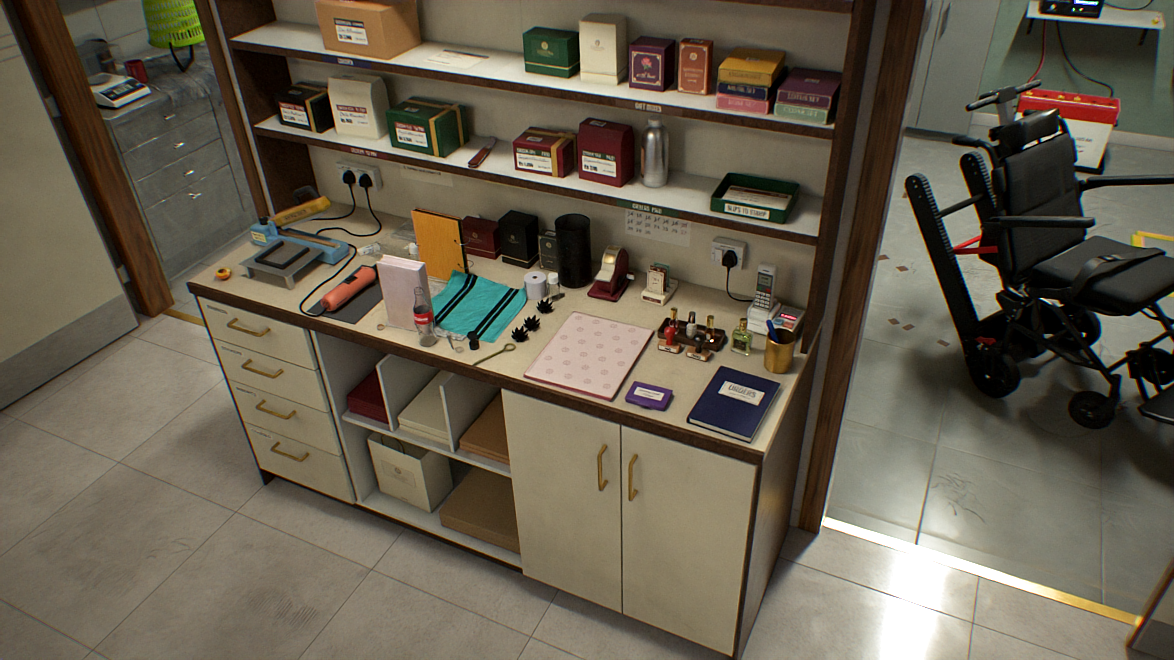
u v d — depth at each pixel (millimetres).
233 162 4363
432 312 2235
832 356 2420
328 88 2486
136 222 3795
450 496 2796
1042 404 3325
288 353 2533
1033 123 3093
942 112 5149
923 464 3087
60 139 3390
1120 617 2554
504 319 2360
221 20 2454
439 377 2711
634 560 2341
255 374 2683
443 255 2470
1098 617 2558
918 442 3179
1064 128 3239
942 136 5271
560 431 2174
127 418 3431
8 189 3270
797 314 2279
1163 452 3097
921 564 2734
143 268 3885
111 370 3689
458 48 2349
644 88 2049
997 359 3274
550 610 2639
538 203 2569
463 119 2439
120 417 3437
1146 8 4748
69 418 3442
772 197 2130
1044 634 2518
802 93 1841
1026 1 4985
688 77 2002
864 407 3344
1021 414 3283
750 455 1924
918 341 3672
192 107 4058
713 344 2236
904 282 4043
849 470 3075
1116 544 2773
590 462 2190
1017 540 2799
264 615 2658
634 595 2434
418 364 2624
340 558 2828
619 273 2431
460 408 2477
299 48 2394
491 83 2153
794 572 2725
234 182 4400
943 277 3480
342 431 2683
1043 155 3141
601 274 2406
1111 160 5008
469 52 2319
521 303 2419
